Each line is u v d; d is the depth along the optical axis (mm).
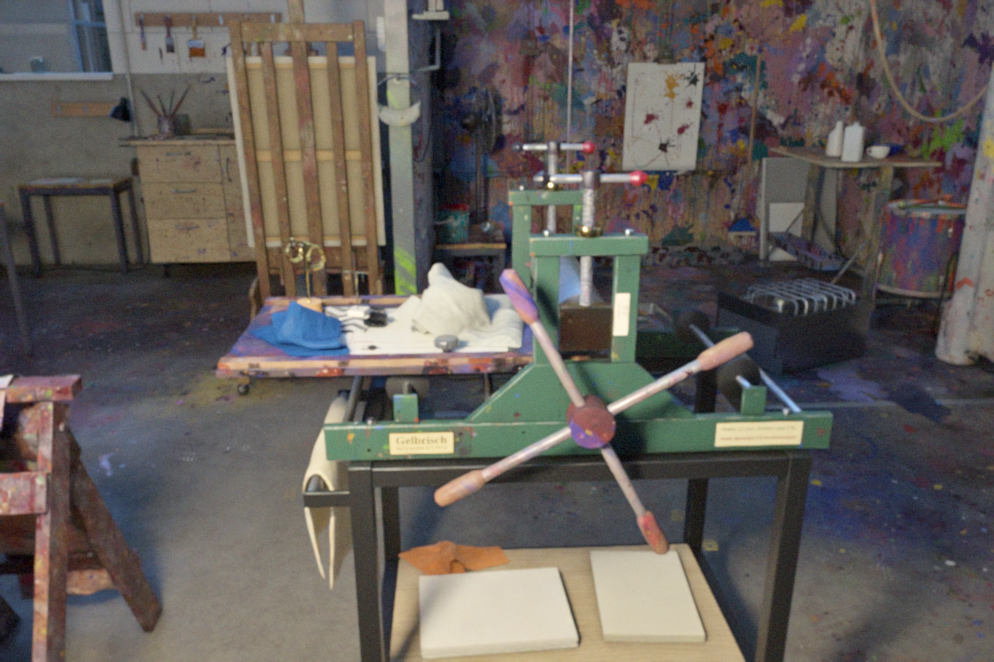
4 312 4546
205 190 5026
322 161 3464
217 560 2294
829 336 3686
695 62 5353
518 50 5271
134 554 1897
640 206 5649
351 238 3588
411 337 1514
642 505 1342
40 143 5351
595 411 1260
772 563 1479
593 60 5290
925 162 4422
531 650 1657
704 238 5748
